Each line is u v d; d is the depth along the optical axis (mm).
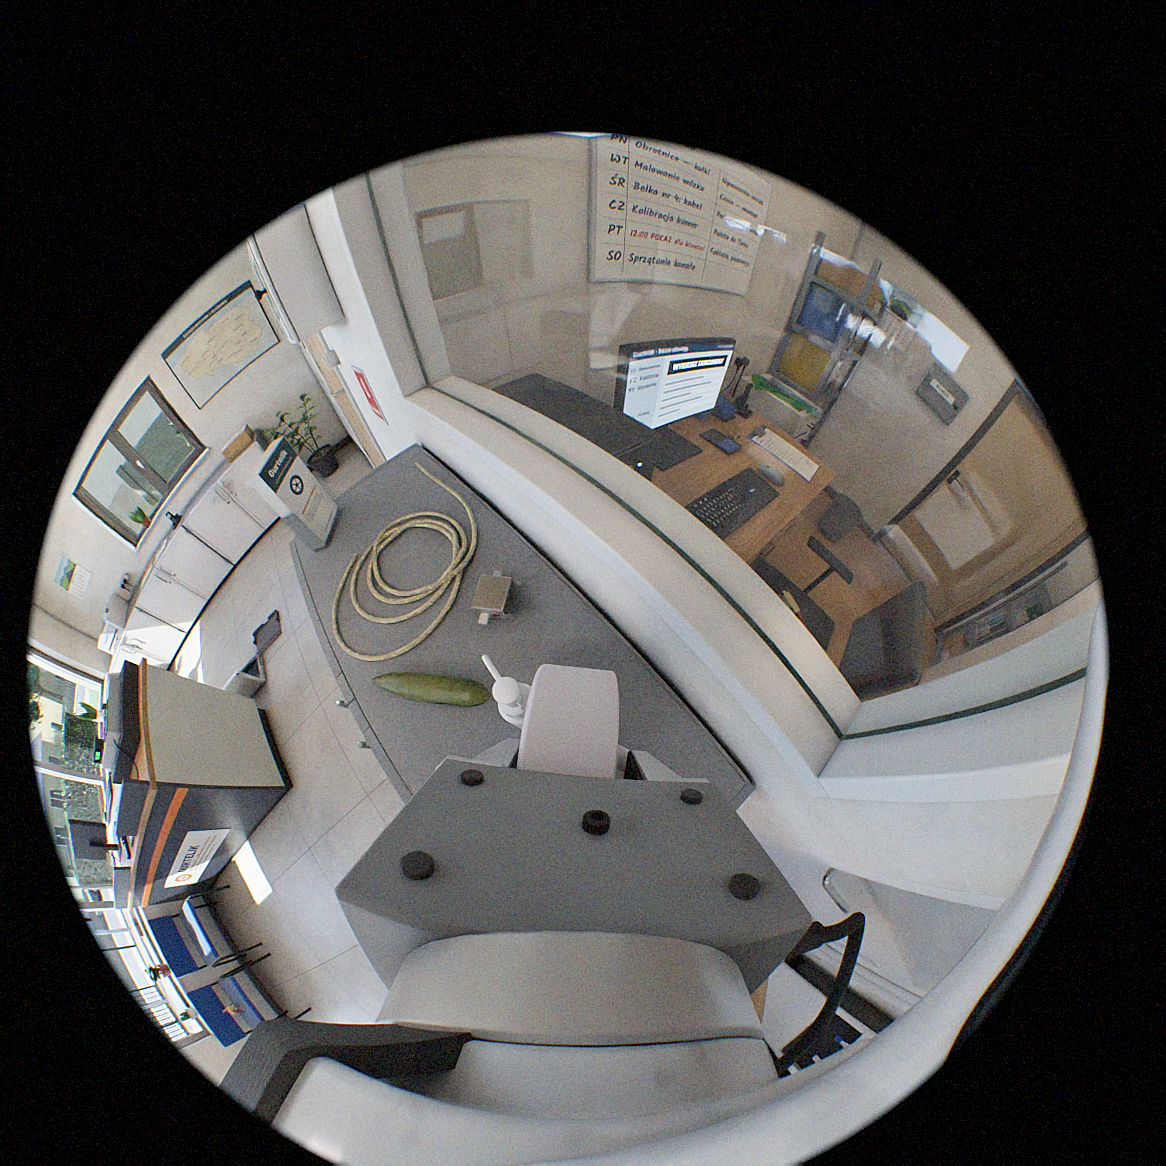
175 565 1151
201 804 713
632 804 74
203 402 622
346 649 403
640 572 286
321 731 1417
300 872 1198
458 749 374
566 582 430
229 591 1715
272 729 1416
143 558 911
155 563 959
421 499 482
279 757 1356
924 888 128
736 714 309
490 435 348
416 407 393
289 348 890
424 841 52
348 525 476
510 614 397
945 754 103
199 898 912
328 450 1772
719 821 67
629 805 73
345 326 299
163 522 959
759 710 258
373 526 471
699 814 70
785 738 246
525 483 328
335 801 1322
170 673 732
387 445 870
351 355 419
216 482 1103
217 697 1045
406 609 424
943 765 101
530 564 438
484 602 391
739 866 50
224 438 1046
